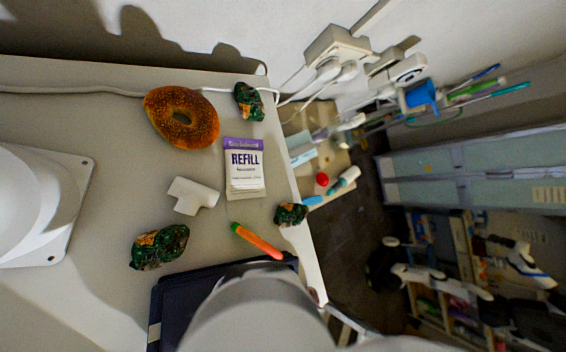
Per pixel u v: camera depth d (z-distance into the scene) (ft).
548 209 4.413
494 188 5.065
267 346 0.173
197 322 0.243
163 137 0.826
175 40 0.881
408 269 6.601
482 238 5.914
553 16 1.816
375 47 1.473
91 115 0.721
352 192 6.900
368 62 1.610
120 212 0.746
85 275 0.675
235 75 1.094
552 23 1.999
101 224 0.711
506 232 6.037
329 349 0.190
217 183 0.980
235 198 1.004
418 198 6.744
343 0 0.913
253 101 1.038
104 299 0.699
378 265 6.577
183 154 0.897
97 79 0.740
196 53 1.004
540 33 2.224
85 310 0.668
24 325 0.589
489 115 5.646
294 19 0.951
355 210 6.913
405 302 8.574
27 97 0.632
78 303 0.660
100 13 0.672
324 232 5.853
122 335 0.719
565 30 2.372
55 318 0.627
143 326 0.757
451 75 3.168
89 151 0.709
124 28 0.753
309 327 0.217
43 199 0.487
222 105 1.032
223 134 1.021
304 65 1.454
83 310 0.665
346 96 2.696
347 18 1.050
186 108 0.849
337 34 1.074
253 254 1.064
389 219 8.361
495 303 4.685
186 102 0.837
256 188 1.087
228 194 0.984
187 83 0.935
